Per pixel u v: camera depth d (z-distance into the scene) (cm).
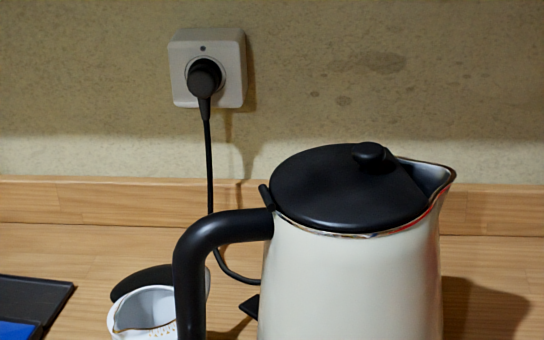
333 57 81.1
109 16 81.7
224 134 87.1
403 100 82.6
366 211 52.8
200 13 80.4
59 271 85.9
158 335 62.5
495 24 77.3
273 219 56.1
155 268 81.9
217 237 55.3
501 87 80.6
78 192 91.1
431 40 78.9
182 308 58.0
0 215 94.2
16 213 93.8
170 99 85.7
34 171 92.6
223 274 84.1
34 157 91.6
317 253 53.5
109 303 80.8
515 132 82.9
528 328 74.5
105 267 86.1
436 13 77.5
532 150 83.7
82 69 85.1
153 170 90.6
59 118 88.5
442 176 59.2
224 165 89.1
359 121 84.4
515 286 80.0
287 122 85.5
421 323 57.1
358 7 78.1
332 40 80.2
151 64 83.9
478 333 74.3
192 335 59.1
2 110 88.9
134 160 90.2
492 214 86.2
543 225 86.1
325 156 59.2
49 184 91.1
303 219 53.1
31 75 86.2
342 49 80.6
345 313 54.7
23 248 90.0
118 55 83.8
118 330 61.8
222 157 88.6
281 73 82.7
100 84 85.8
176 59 78.9
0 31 83.9
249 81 83.6
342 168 57.3
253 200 88.9
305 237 53.6
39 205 92.8
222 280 83.2
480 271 82.4
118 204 91.3
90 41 83.3
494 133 83.2
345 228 52.1
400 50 79.9
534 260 83.5
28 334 75.0
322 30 79.8
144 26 81.8
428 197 60.2
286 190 55.7
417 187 55.7
